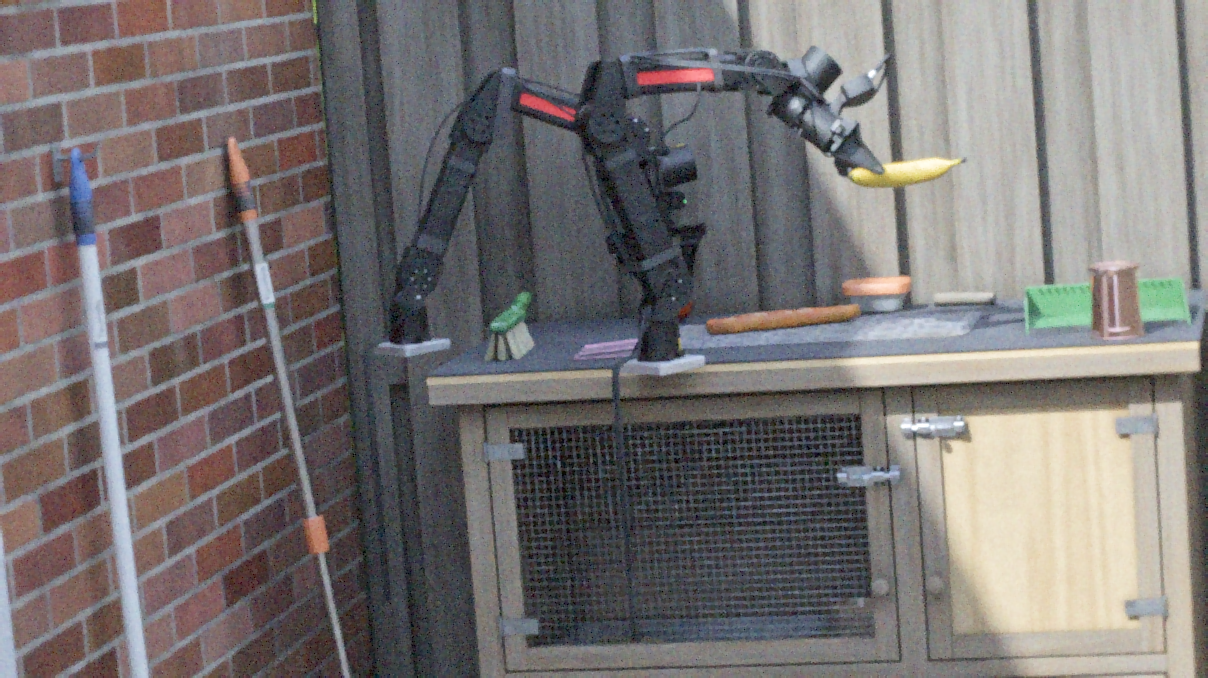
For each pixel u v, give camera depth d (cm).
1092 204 508.6
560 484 478.3
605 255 524.3
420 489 537.3
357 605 536.9
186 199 464.3
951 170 512.9
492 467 479.1
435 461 536.0
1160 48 499.5
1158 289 481.0
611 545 527.5
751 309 520.2
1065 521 461.8
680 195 514.0
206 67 475.4
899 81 512.7
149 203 449.2
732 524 522.4
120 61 440.5
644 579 527.1
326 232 530.1
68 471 415.0
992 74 506.0
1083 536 461.5
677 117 518.4
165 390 452.0
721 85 454.4
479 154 498.3
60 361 414.2
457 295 530.9
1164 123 501.1
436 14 524.8
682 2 515.5
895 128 513.9
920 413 463.5
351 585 534.2
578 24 519.8
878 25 508.9
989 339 463.8
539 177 524.9
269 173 502.3
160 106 455.3
